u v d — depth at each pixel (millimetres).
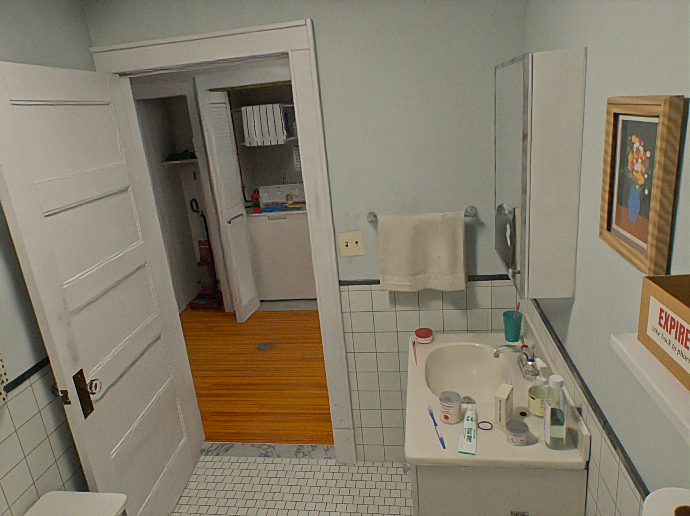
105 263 1917
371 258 2198
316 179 2107
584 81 1193
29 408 1675
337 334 2323
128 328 2068
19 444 1628
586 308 1265
